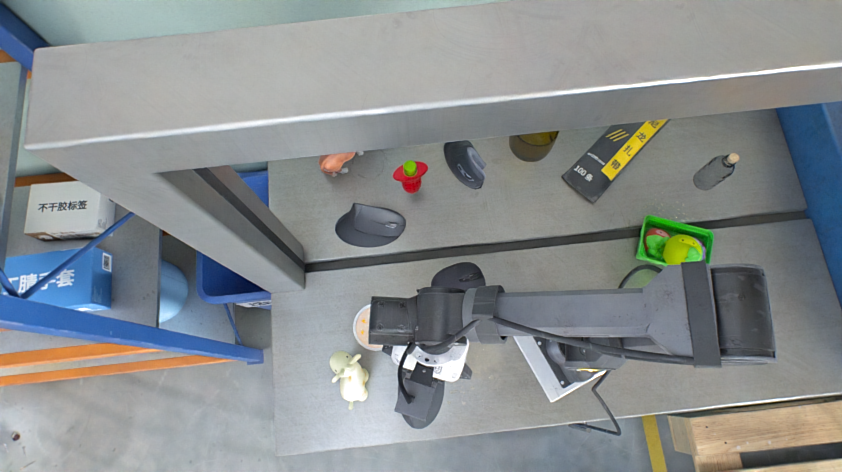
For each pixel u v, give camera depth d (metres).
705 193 0.935
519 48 0.366
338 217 0.935
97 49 0.372
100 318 0.844
